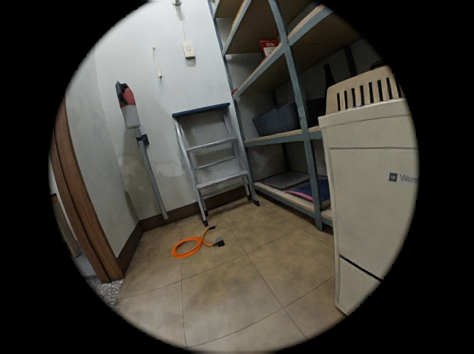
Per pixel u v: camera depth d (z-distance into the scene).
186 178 1.255
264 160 1.444
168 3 1.069
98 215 0.682
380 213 0.220
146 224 1.193
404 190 0.178
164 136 1.180
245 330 0.385
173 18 1.102
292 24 0.954
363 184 0.239
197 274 0.650
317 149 1.123
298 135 0.696
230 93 1.297
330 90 0.553
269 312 0.424
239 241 0.813
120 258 0.741
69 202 0.590
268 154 1.450
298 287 0.480
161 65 1.122
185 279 0.634
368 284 0.256
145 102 1.117
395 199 0.193
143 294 0.582
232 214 1.137
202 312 0.470
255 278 0.564
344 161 0.263
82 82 0.766
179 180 1.241
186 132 1.224
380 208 0.219
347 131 0.242
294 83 0.621
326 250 0.598
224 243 0.827
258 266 0.619
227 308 0.469
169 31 1.107
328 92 0.564
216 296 0.523
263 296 0.483
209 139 1.281
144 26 1.046
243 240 0.813
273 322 0.390
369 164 0.222
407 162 0.167
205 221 1.056
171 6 1.081
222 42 1.236
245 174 1.149
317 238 0.681
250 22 0.891
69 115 0.612
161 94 1.144
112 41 0.989
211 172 1.310
